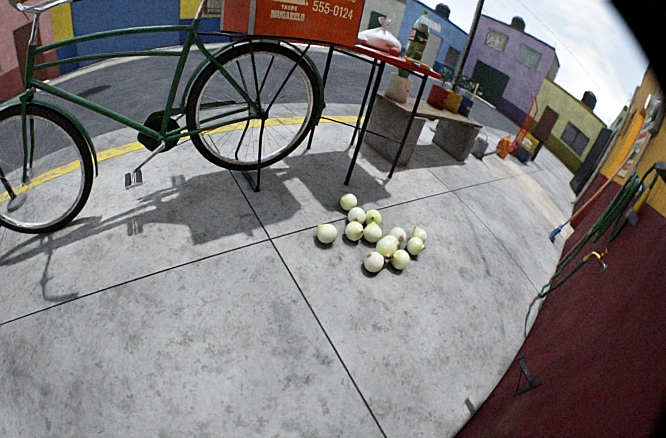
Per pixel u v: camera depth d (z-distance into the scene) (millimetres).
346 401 693
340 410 674
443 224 1288
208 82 855
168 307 827
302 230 1124
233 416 639
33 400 513
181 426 597
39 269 827
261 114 1014
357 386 725
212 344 770
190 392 666
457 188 1605
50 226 935
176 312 820
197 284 898
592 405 165
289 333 822
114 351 699
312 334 827
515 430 363
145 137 956
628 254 293
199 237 1033
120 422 565
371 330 852
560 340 510
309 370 749
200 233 1047
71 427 507
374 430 634
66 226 994
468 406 669
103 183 1211
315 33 679
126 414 585
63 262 870
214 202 1174
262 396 686
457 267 1091
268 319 846
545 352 559
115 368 665
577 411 200
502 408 522
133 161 1357
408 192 1433
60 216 946
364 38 932
